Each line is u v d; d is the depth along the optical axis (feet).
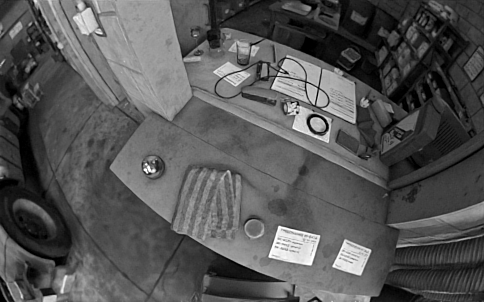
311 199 1.635
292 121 2.104
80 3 0.620
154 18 1.024
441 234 0.902
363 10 7.802
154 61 1.291
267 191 1.661
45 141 4.431
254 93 2.092
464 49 1.908
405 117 1.560
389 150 1.706
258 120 2.075
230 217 1.462
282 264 1.289
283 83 2.375
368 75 8.008
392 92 5.835
